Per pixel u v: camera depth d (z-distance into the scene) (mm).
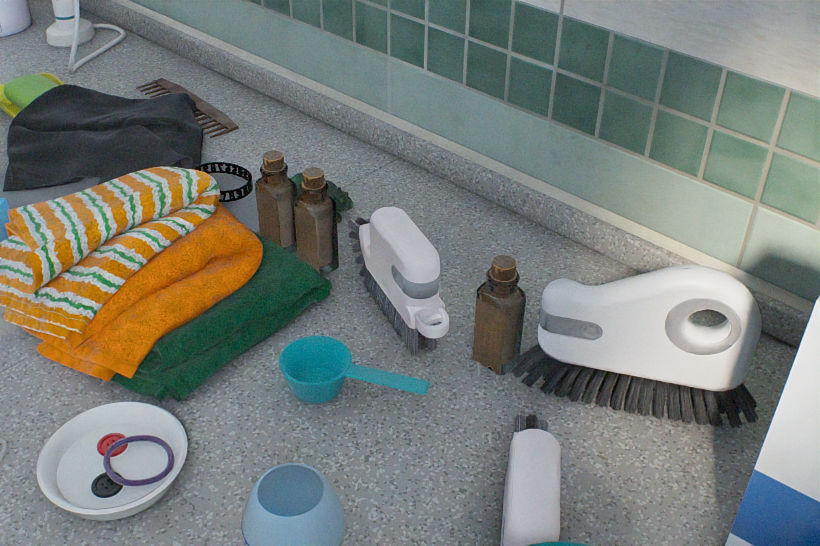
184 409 656
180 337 661
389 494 596
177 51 1159
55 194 886
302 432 640
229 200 875
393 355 705
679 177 740
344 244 825
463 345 715
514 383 681
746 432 642
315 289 752
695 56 681
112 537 566
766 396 671
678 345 606
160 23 1170
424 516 582
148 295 685
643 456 624
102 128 956
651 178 760
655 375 627
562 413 656
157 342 675
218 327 677
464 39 836
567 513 584
